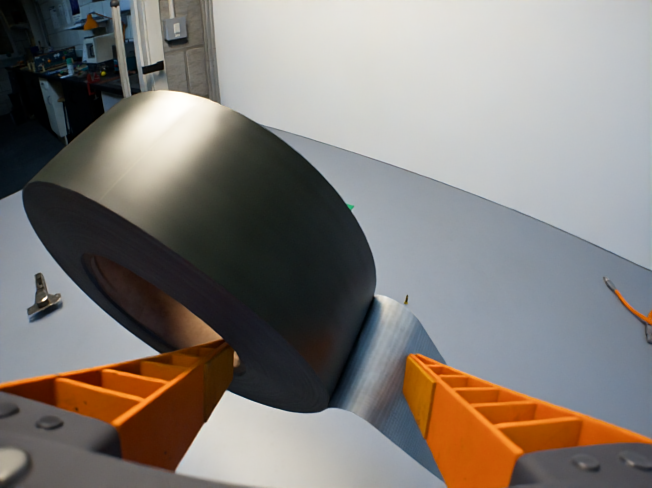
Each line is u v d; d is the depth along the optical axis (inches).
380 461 13.82
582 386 15.76
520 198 28.94
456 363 17.74
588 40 19.69
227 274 3.66
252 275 3.83
